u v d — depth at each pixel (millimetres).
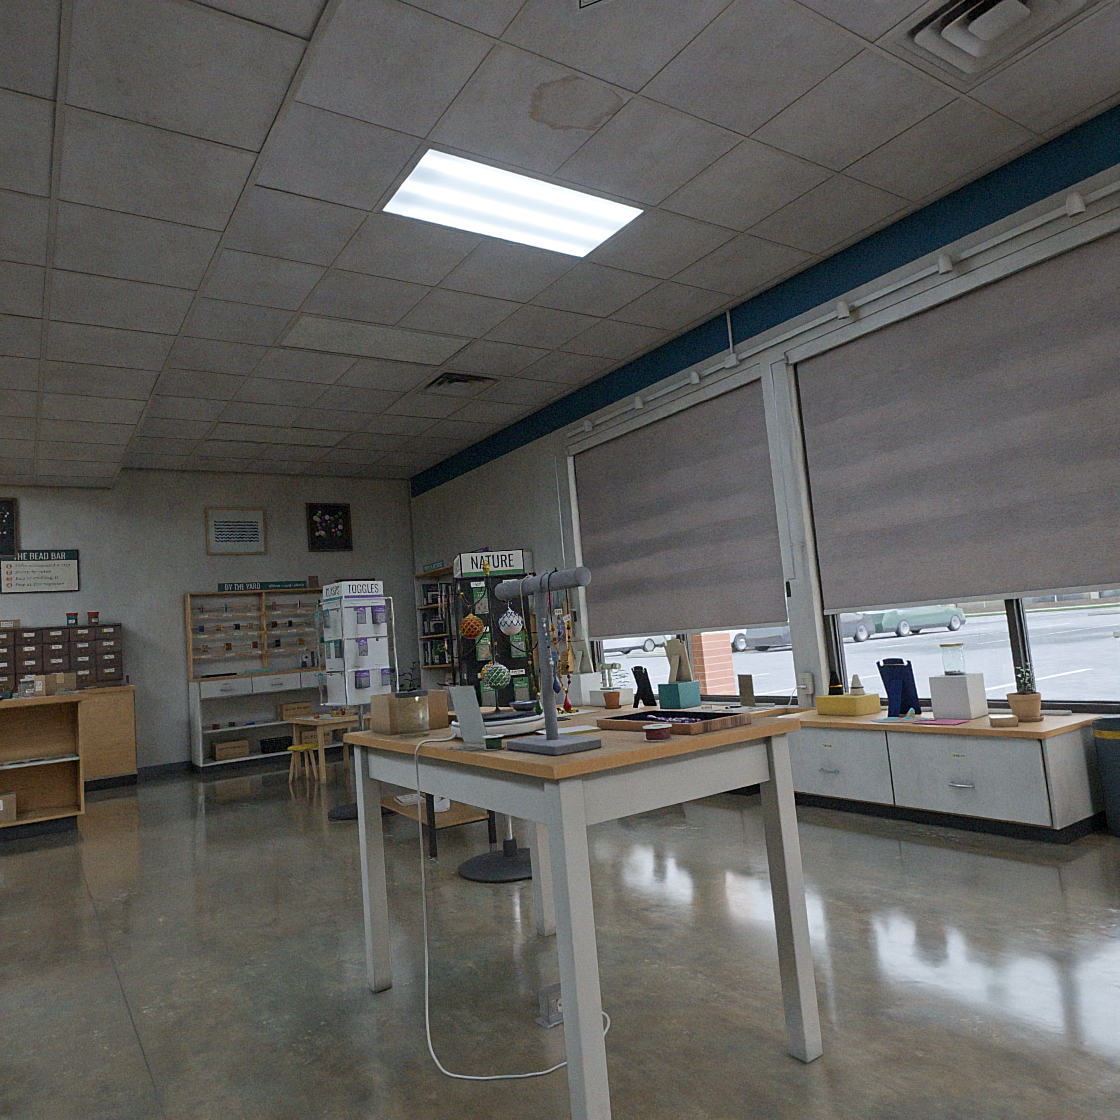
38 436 6073
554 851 1566
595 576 6688
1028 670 3573
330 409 6729
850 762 3991
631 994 2238
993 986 2103
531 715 2102
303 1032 2180
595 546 6684
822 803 4218
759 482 5197
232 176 3058
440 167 3482
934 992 2098
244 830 4906
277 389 6121
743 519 5315
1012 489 3876
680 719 2071
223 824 5149
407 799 4555
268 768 7685
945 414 4151
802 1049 1826
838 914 2699
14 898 3802
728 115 3286
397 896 3318
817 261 4710
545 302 4961
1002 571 3921
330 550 9060
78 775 5589
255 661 8472
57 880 4074
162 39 2367
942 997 2068
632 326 5475
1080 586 3626
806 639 4852
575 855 1550
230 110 2695
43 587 7520
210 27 2338
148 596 8008
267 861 4091
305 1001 2377
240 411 6580
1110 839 3256
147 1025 2307
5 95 2543
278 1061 2034
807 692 4798
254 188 3502
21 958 2962
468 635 2186
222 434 7203
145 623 7963
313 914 3179
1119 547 3503
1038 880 2858
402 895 3326
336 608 5166
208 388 5968
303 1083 1918
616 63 2931
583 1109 1500
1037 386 3775
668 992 2231
